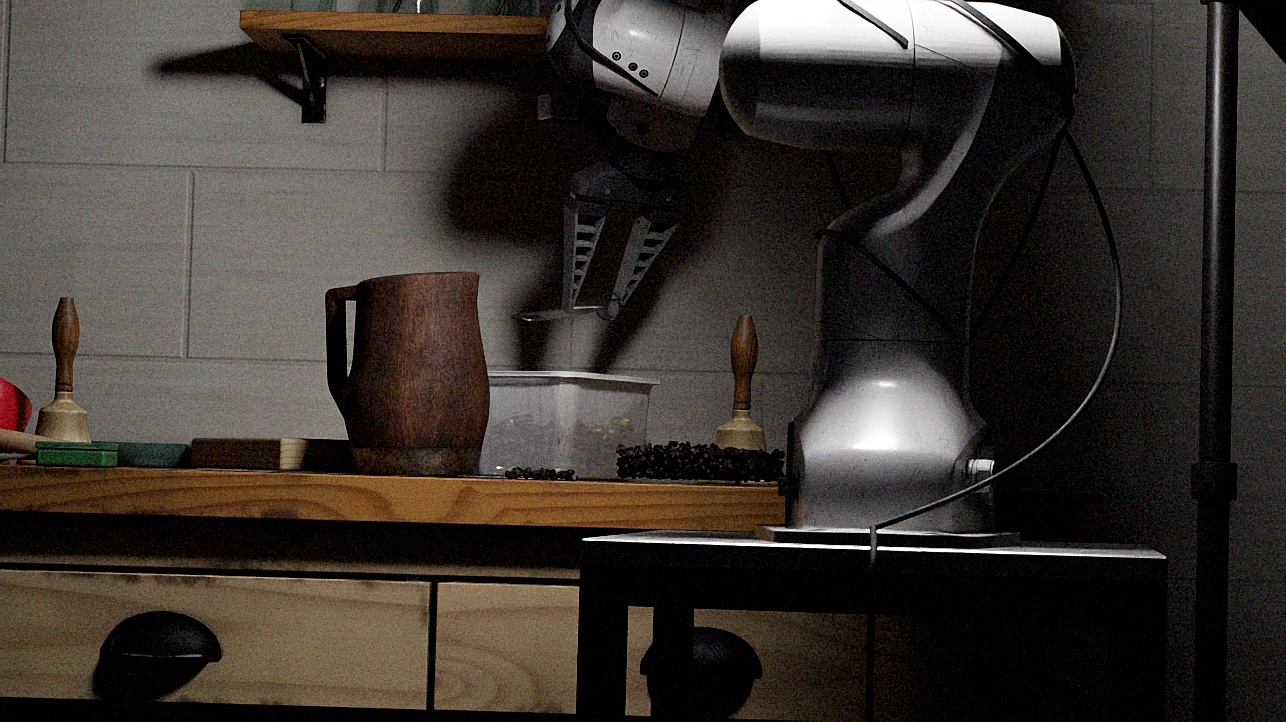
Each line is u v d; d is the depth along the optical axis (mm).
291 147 2944
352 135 2943
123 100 2952
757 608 1798
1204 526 2212
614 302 2748
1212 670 2204
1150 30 2920
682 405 2919
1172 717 2889
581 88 2937
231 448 2638
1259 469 2897
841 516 1849
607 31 2497
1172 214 2911
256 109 2947
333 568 2408
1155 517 2898
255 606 2390
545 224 2932
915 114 1944
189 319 2940
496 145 2937
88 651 2393
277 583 2391
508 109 2939
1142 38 2920
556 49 2519
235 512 2382
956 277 1945
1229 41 2225
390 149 2941
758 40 1934
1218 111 2224
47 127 2954
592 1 2476
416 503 2378
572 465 2692
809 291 2920
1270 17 2297
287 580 2391
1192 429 2901
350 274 2937
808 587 1794
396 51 2893
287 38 2800
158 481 2386
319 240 2939
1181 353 2905
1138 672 1760
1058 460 2904
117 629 2391
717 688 2375
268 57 2949
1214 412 2213
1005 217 2917
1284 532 2893
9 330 2946
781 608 1796
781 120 1946
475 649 2383
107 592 2395
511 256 2932
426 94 2942
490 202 2935
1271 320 2903
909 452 1856
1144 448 2902
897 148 1974
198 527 2413
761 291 2922
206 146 2947
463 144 2939
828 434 1883
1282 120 2912
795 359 2917
